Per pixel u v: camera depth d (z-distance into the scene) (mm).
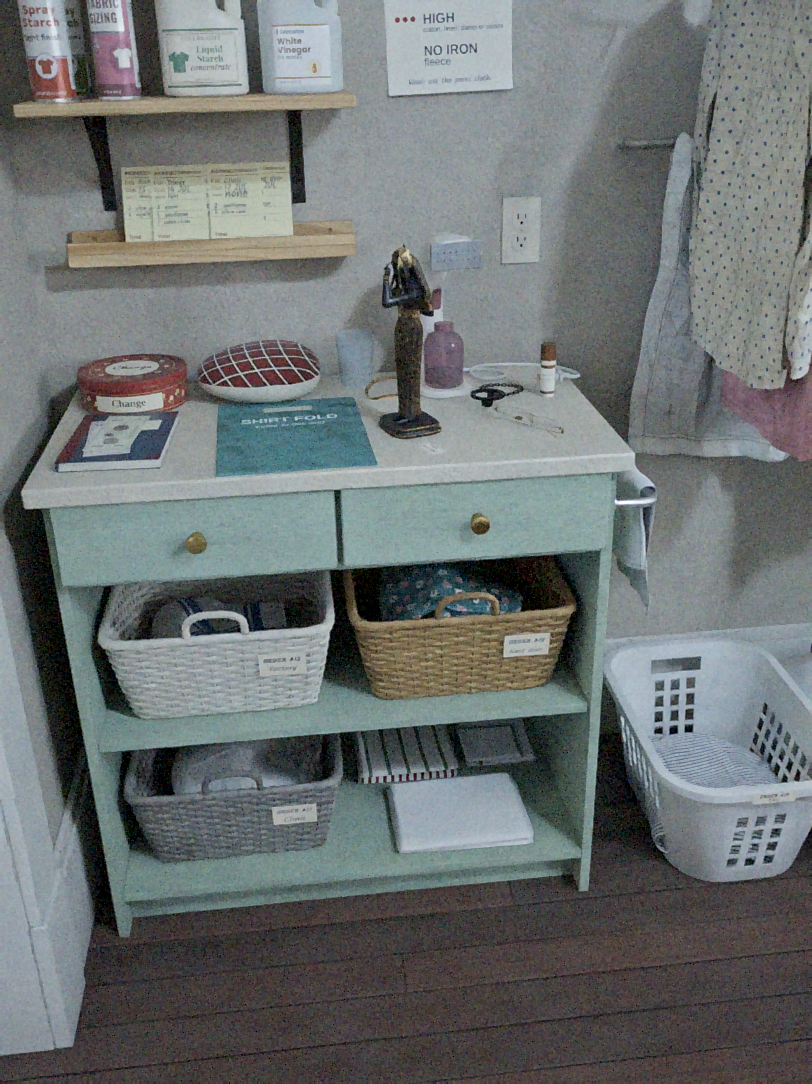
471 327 1960
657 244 1933
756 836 1961
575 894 1926
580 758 1851
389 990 1742
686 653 2233
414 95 1781
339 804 2017
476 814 1953
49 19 1532
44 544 1799
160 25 1584
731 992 1723
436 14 1732
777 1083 1574
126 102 1556
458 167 1838
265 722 1742
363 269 1893
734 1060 1610
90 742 1680
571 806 1942
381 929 1862
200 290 1877
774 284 1531
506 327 1967
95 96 1719
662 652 2226
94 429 1644
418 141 1813
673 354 1941
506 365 1959
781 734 2089
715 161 1710
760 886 1935
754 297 1625
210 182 1790
